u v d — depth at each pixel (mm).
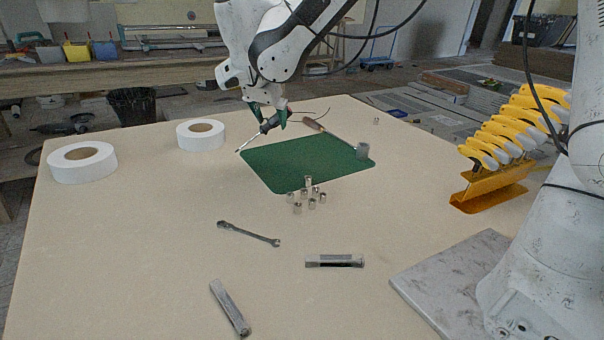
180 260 634
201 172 919
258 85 707
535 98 494
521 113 780
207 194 828
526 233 471
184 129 1042
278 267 627
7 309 1306
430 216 781
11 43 1538
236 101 2311
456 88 3500
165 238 685
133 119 2077
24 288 570
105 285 579
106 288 574
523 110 777
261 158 996
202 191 839
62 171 824
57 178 843
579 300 438
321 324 527
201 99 3566
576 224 408
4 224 1730
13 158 1793
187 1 3658
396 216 777
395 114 2965
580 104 352
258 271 617
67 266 614
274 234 707
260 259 643
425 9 5340
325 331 517
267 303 557
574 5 6800
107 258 633
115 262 625
